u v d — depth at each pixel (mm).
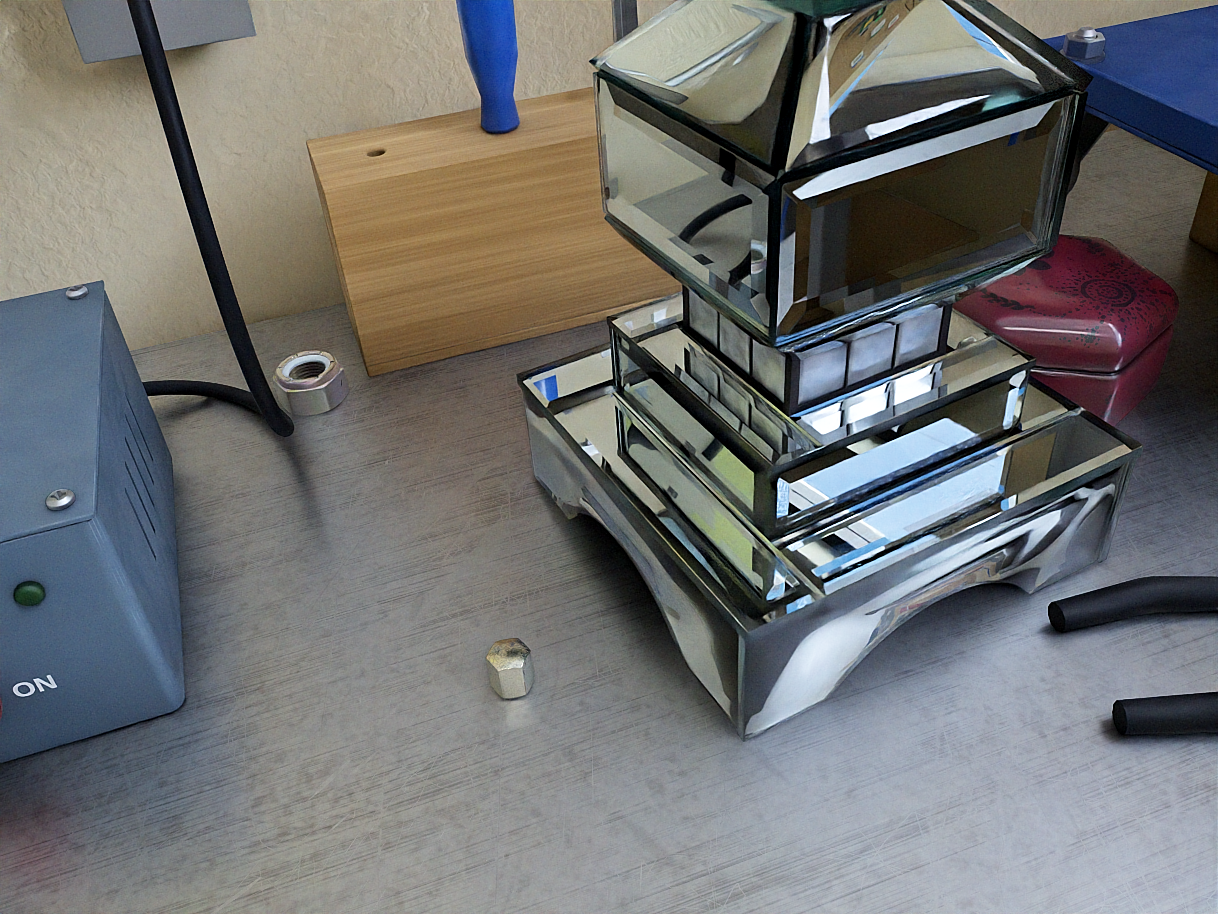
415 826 321
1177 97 483
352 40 530
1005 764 324
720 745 336
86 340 384
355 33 528
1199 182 616
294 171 556
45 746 349
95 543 313
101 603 325
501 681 349
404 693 361
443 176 469
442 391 500
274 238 573
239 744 349
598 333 531
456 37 545
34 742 347
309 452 470
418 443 470
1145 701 326
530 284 514
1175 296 438
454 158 471
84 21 449
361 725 351
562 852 311
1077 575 383
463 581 401
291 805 329
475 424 478
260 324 560
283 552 420
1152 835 303
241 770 340
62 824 329
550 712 350
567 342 526
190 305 578
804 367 326
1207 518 401
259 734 351
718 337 359
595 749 338
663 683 357
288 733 351
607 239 514
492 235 493
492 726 348
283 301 594
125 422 388
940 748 330
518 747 340
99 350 378
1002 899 291
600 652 369
